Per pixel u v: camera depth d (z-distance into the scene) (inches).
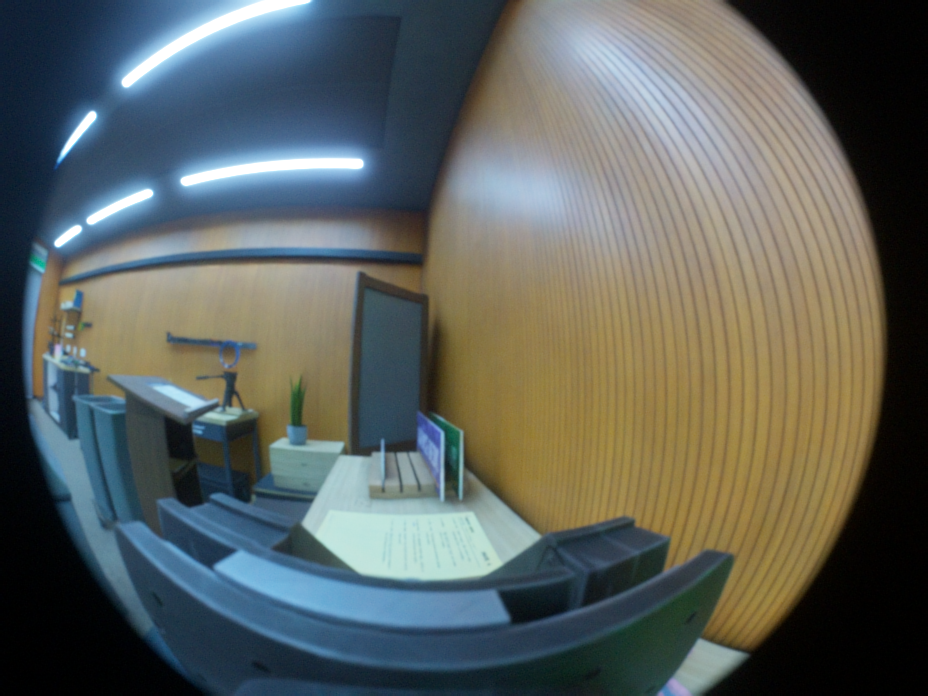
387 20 24.23
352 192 80.94
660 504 8.00
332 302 82.40
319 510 17.16
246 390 70.24
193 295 67.66
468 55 34.08
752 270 5.03
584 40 9.83
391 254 87.52
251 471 65.91
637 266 10.87
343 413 78.17
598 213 13.32
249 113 38.41
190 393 33.51
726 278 6.24
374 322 43.07
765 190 3.61
